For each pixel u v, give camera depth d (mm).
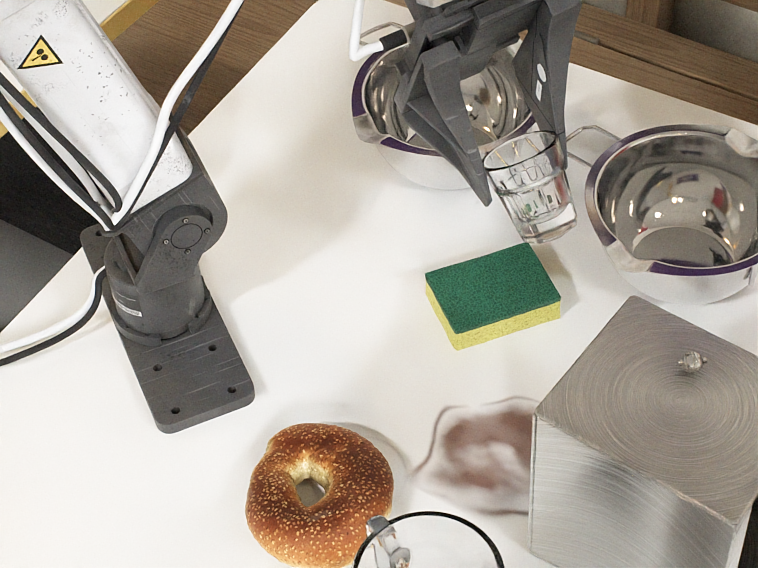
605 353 862
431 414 1020
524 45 926
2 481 1004
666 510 816
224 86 1687
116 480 999
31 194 2019
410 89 899
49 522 980
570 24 882
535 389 1029
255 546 960
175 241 982
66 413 1038
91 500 990
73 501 990
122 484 997
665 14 1722
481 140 1190
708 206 1114
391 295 1091
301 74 1255
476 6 860
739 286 1032
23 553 966
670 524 823
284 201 1160
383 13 1302
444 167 1104
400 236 1129
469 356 1050
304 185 1170
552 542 918
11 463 1013
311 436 983
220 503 983
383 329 1071
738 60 1668
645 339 867
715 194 1110
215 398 1026
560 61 901
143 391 1033
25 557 964
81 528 976
